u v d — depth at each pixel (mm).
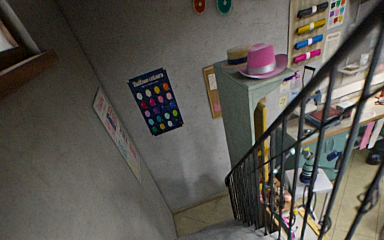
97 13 1710
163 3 1773
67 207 842
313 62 2435
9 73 732
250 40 2121
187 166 2939
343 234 2584
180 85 2228
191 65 2131
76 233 838
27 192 670
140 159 2577
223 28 1997
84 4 1658
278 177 3417
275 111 2728
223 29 2002
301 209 1794
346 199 2920
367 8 2207
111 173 1451
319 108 2852
